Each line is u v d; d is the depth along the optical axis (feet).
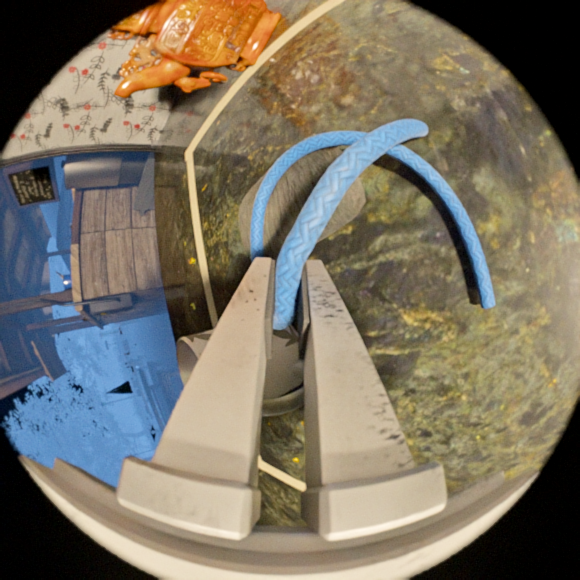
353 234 0.518
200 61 0.526
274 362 0.592
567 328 0.170
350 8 0.291
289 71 0.541
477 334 0.334
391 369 0.486
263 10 0.425
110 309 2.950
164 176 1.563
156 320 16.400
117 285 3.078
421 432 0.426
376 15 0.258
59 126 0.880
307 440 0.186
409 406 0.453
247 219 0.635
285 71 0.553
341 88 0.440
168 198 1.489
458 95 0.247
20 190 2.228
